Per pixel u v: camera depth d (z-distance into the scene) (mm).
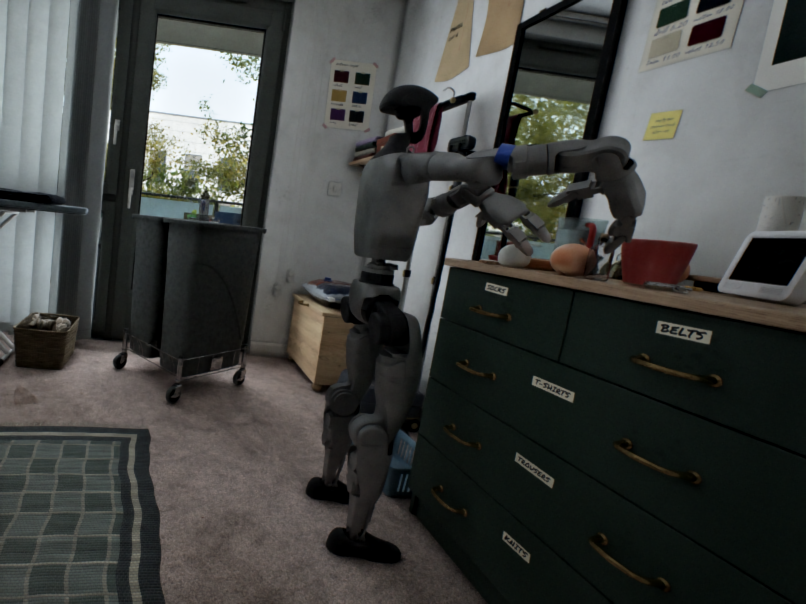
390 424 1126
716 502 648
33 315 2333
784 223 839
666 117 1176
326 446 1409
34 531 1142
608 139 743
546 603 894
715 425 658
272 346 2883
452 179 921
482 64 1923
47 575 1012
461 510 1142
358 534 1206
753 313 621
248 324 2928
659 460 725
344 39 2659
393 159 1100
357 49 2672
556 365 927
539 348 973
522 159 803
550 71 1546
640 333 773
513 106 1700
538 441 951
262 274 2826
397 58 2694
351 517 1183
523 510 971
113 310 2838
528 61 1649
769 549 589
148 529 1194
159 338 2263
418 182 1043
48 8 2473
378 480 1143
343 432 1377
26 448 1515
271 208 2771
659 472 723
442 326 1311
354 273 2865
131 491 1347
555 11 1542
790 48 949
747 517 614
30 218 2602
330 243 2827
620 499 778
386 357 1117
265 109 2726
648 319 763
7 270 2634
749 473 616
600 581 797
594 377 846
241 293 2192
